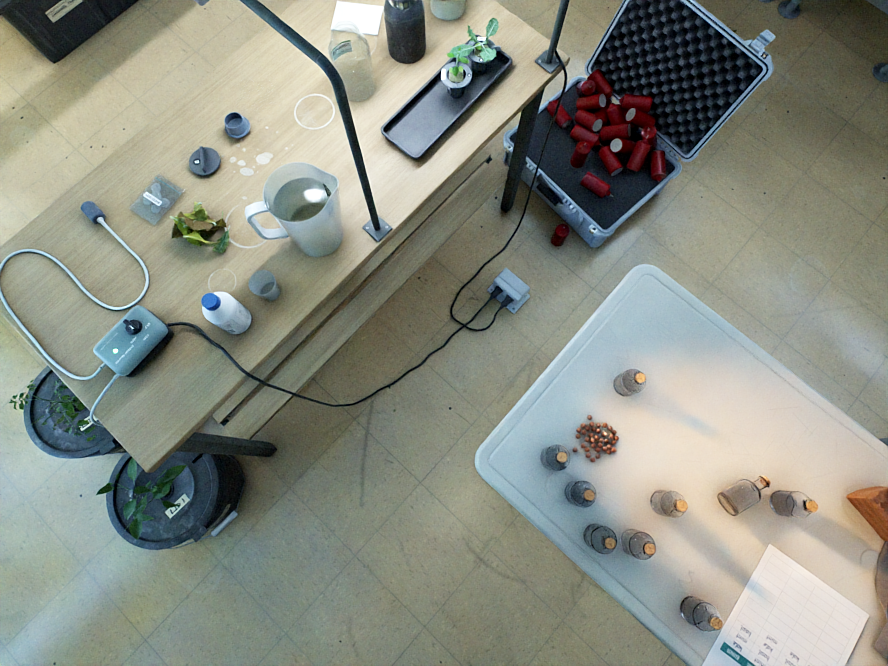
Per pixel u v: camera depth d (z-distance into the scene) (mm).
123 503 1572
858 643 1060
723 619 1070
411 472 1851
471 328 1966
